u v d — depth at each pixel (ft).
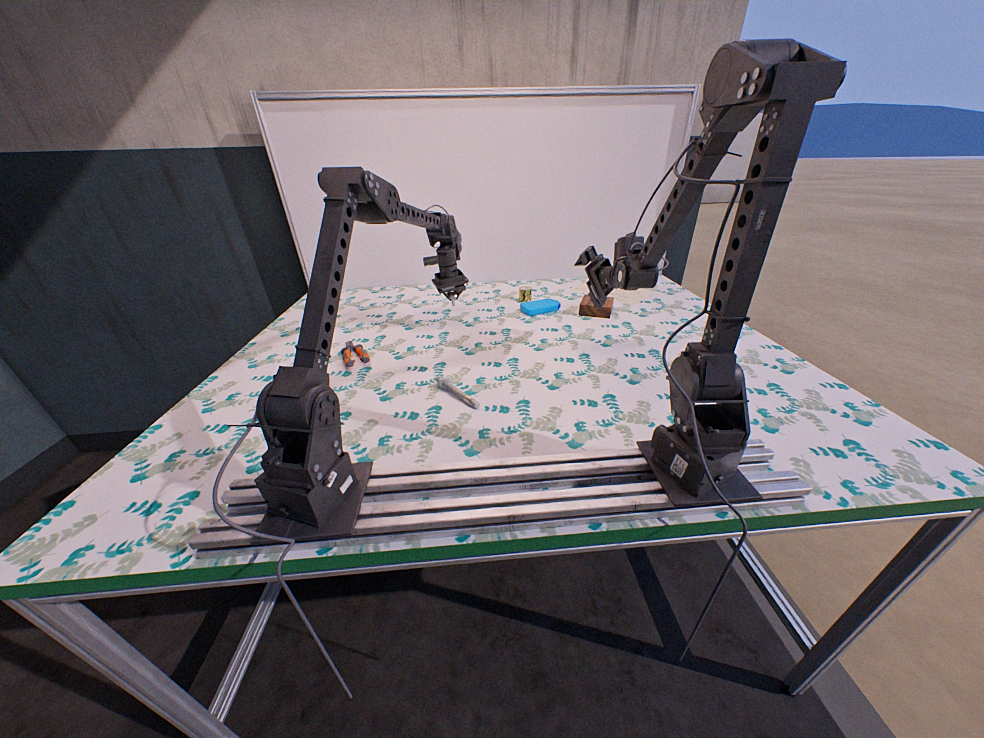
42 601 1.759
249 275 5.311
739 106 1.436
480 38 4.206
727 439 1.704
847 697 3.426
